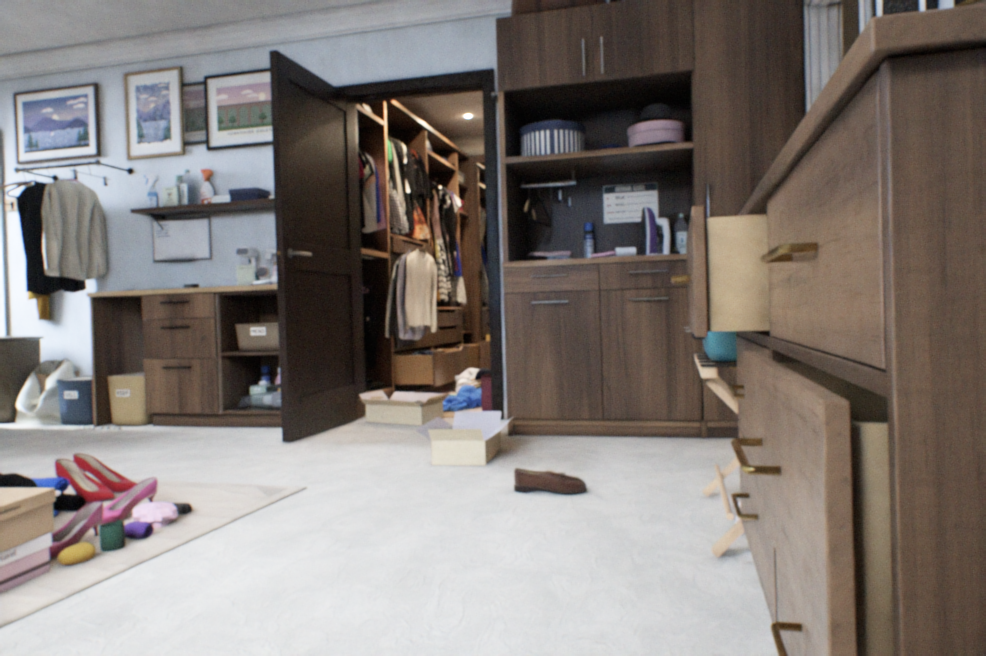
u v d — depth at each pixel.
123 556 1.999
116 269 5.092
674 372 3.578
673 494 2.518
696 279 1.151
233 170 4.848
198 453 3.569
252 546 2.077
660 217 4.151
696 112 3.531
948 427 0.477
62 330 5.215
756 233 1.139
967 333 0.474
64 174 5.187
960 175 0.473
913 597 0.484
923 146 0.478
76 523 2.155
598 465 3.023
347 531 2.194
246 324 4.346
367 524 2.262
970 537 0.475
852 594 0.512
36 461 3.487
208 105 4.867
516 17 3.744
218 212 4.882
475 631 1.478
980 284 0.471
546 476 2.577
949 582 0.479
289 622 1.549
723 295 1.153
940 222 0.476
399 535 2.139
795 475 0.641
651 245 3.839
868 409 1.049
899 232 0.482
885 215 0.493
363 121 5.553
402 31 4.534
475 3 4.377
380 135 5.700
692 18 3.528
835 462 0.513
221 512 2.426
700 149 3.529
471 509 2.400
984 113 0.469
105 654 1.427
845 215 0.603
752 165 3.471
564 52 3.685
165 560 1.978
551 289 3.723
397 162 5.950
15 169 4.903
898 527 0.486
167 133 4.950
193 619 1.581
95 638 1.501
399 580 1.775
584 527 2.165
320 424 4.093
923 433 0.481
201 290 4.374
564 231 4.289
